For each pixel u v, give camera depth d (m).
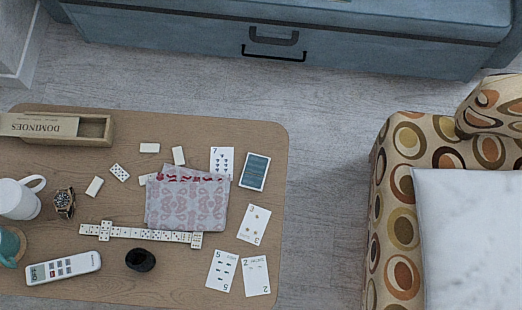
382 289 1.251
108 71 1.873
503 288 1.121
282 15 1.514
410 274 1.246
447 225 1.167
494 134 1.253
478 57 1.625
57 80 1.862
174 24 1.651
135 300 1.231
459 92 1.850
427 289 1.172
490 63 1.750
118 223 1.285
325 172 1.761
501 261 1.135
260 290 1.236
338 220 1.712
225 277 1.245
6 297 1.638
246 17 1.566
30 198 1.220
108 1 1.554
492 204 1.177
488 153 1.336
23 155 1.338
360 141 1.794
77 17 1.680
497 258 1.137
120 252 1.264
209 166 1.329
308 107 1.832
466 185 1.201
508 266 1.132
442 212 1.187
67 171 1.325
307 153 1.781
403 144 1.349
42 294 1.234
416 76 1.788
